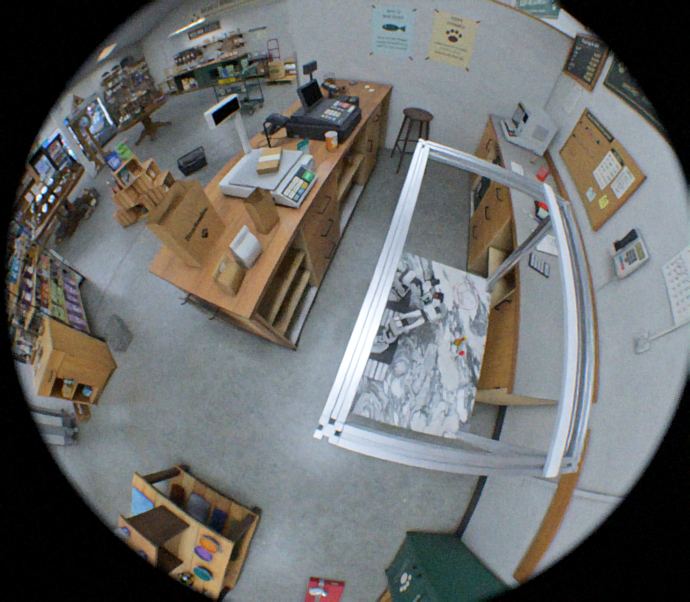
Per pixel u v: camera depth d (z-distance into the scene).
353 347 0.389
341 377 0.367
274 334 1.229
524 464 0.279
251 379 1.614
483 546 0.696
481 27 1.086
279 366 1.669
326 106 1.371
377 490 1.261
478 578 0.423
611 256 0.781
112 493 0.847
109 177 3.065
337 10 1.307
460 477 1.272
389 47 1.619
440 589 0.394
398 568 0.777
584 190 1.028
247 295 0.930
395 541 1.033
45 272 1.070
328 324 1.822
